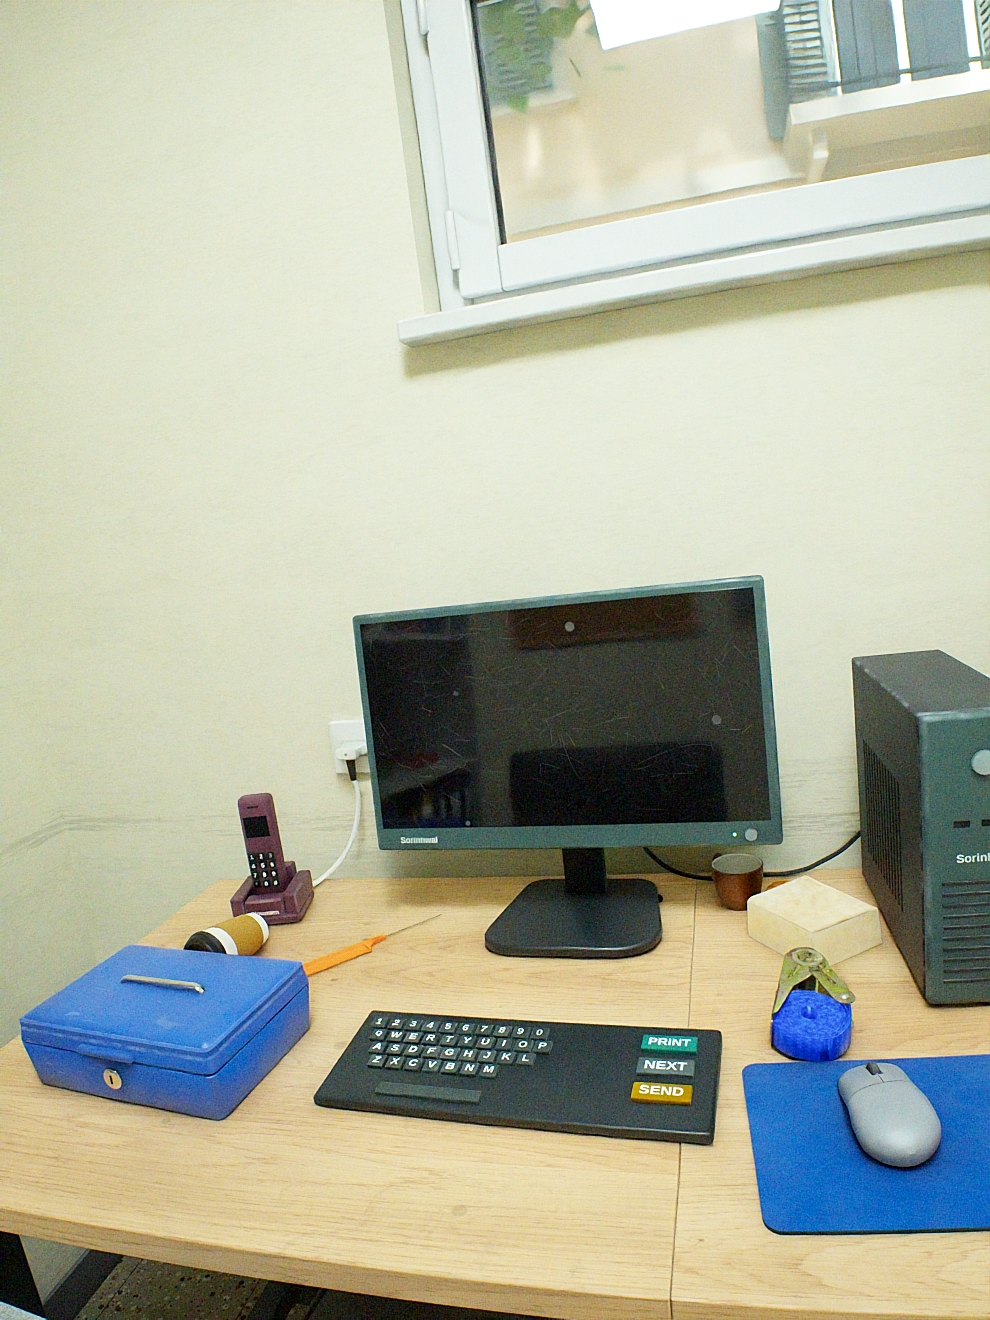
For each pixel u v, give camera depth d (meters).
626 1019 0.847
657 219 1.134
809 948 0.847
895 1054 0.732
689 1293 0.528
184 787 1.427
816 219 1.085
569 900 1.095
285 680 1.342
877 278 1.034
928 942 0.773
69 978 1.482
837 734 1.147
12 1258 0.809
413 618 1.055
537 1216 0.611
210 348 1.273
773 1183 0.605
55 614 1.431
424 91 1.198
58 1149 0.743
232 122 1.201
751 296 1.075
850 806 1.160
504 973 0.967
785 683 1.152
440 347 1.187
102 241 1.286
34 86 1.268
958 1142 0.613
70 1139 0.756
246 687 1.362
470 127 1.172
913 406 1.051
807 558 1.116
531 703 1.021
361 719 1.319
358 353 1.217
